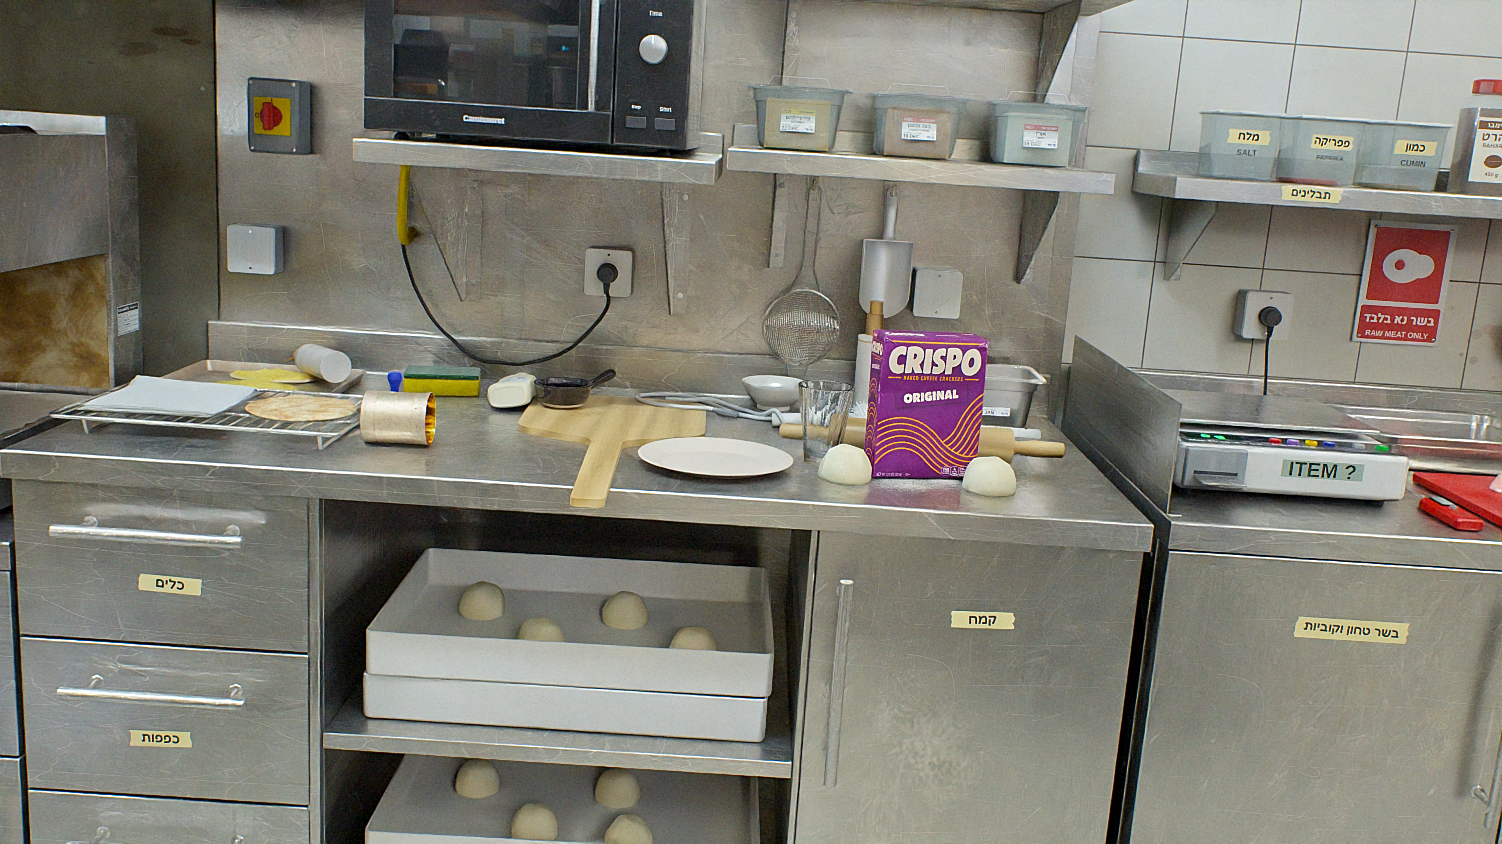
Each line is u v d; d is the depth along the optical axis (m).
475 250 2.466
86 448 1.853
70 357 2.289
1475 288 2.467
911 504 1.841
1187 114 2.409
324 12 2.390
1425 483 2.130
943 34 2.385
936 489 1.929
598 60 1.998
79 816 1.952
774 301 2.430
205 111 2.421
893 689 1.896
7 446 1.975
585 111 2.014
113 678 1.907
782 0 2.376
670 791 2.330
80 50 2.402
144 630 1.892
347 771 2.076
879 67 2.398
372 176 2.449
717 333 2.501
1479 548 1.843
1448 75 2.389
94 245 2.196
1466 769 1.911
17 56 2.405
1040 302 2.482
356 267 2.484
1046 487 1.981
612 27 1.988
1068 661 1.885
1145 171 2.404
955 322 2.491
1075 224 2.450
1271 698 1.892
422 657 1.959
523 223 2.462
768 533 2.556
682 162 2.009
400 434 1.955
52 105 2.422
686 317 2.495
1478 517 1.970
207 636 1.892
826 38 2.389
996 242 2.460
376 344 2.488
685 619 2.259
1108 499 1.935
